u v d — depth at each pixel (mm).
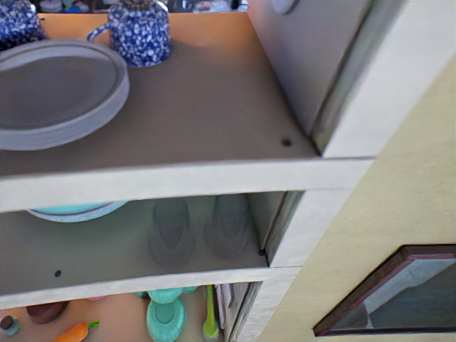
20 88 305
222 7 3477
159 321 891
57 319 946
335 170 290
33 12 370
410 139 331
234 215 507
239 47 414
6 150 277
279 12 334
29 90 303
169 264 452
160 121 306
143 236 480
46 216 430
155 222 497
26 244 473
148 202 522
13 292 429
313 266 575
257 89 346
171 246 470
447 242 525
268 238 448
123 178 273
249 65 382
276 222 408
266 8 392
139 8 357
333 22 238
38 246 471
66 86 309
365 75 212
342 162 281
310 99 279
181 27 453
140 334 919
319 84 262
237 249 468
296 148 283
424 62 207
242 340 749
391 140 330
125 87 303
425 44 197
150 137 290
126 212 509
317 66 264
